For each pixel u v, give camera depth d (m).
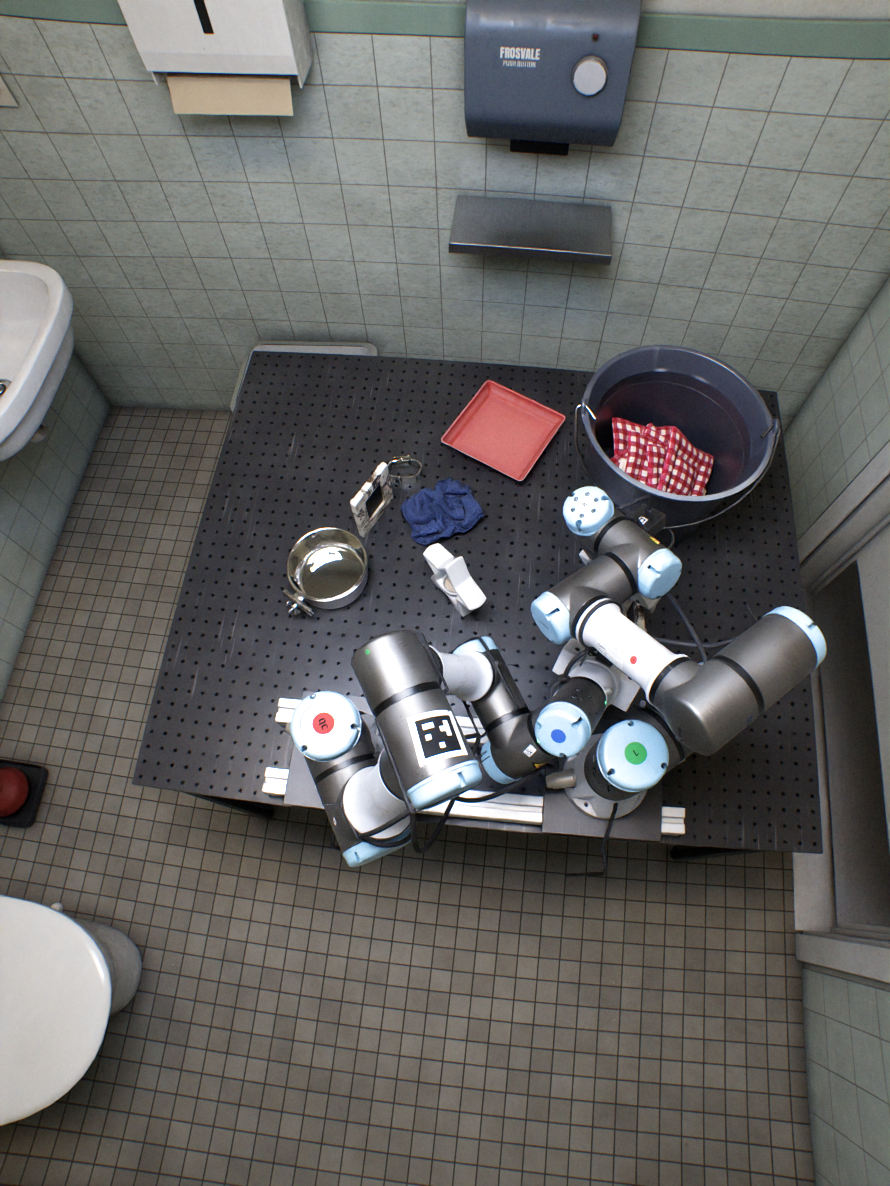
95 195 1.482
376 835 0.778
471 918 1.628
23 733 1.818
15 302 1.440
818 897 1.620
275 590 1.195
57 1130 1.450
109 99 1.273
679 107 1.181
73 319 1.875
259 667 1.140
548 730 0.766
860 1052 1.284
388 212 1.472
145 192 1.466
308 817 1.728
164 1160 1.426
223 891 1.656
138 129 1.326
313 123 1.287
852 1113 1.288
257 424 1.338
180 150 1.363
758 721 1.091
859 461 1.547
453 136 1.287
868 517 1.560
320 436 1.323
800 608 1.168
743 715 0.624
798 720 1.090
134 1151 1.433
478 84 1.029
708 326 1.673
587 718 0.763
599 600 0.757
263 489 1.277
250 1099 1.472
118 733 1.817
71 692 1.864
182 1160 1.425
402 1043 1.517
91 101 1.280
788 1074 1.473
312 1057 1.506
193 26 1.039
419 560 1.214
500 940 1.606
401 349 1.892
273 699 1.120
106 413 2.242
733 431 1.135
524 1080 1.482
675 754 0.847
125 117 1.304
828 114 1.158
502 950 1.597
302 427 1.332
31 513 1.912
